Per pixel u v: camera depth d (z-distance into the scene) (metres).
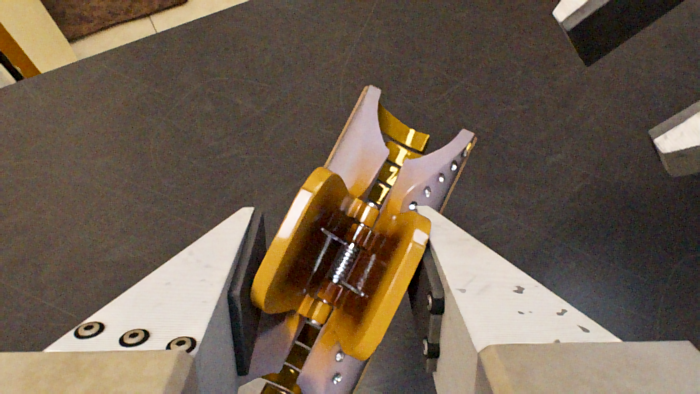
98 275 0.423
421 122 0.497
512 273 0.084
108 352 0.058
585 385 0.054
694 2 0.576
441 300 0.084
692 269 0.422
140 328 0.069
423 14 0.569
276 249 0.091
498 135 0.489
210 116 0.502
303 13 0.571
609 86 0.517
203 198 0.457
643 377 0.055
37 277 0.422
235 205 0.454
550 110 0.503
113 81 0.524
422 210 0.110
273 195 0.458
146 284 0.080
